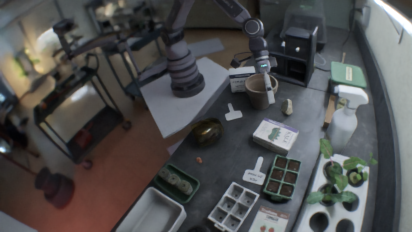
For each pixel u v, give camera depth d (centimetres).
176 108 95.8
